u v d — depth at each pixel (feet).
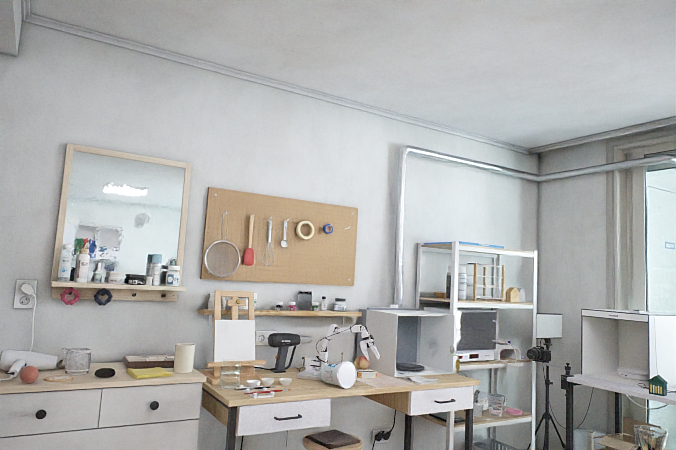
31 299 7.120
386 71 8.634
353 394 7.493
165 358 7.674
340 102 10.063
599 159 11.802
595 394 11.295
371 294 10.195
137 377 6.571
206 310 8.059
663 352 9.303
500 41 7.352
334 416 9.571
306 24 7.175
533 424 10.719
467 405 8.676
